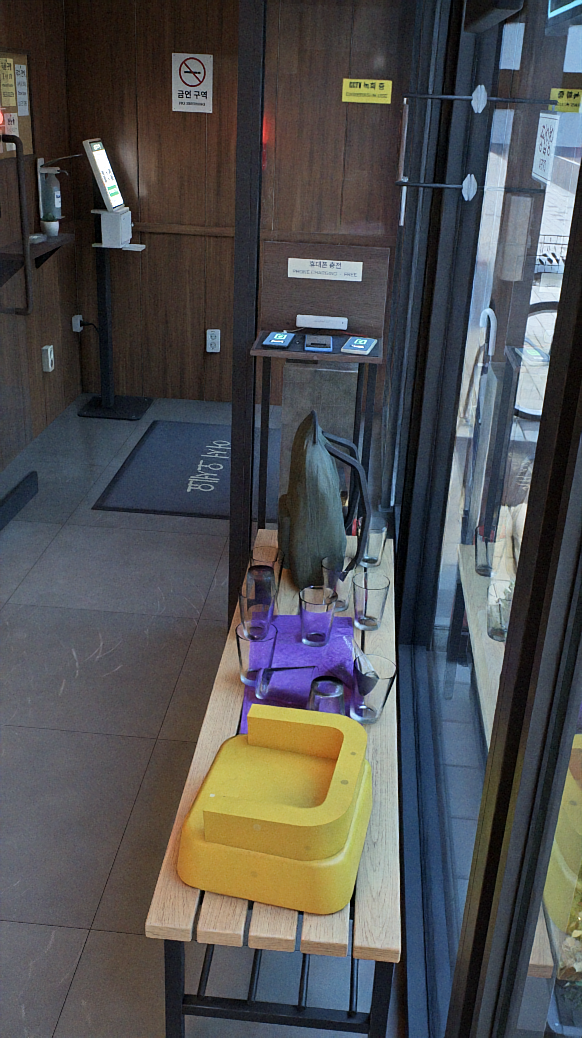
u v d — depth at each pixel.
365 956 1.473
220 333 5.279
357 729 1.685
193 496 4.165
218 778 1.664
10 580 3.412
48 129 4.609
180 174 4.961
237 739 1.764
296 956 1.987
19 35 4.158
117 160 4.960
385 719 1.996
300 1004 1.700
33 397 4.681
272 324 2.702
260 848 1.504
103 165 4.733
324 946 1.472
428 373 2.662
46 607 3.249
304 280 2.646
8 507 3.807
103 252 4.868
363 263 2.614
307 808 1.498
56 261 4.871
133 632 3.126
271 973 1.947
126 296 5.241
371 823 1.710
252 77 2.462
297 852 1.489
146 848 2.249
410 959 1.919
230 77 4.756
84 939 2.004
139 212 5.067
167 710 2.746
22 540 3.709
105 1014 1.845
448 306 2.578
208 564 3.591
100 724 2.673
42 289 4.694
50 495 4.119
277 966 1.963
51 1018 1.832
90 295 5.256
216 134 4.868
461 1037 1.159
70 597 3.319
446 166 2.459
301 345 2.559
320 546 2.419
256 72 2.457
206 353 5.331
